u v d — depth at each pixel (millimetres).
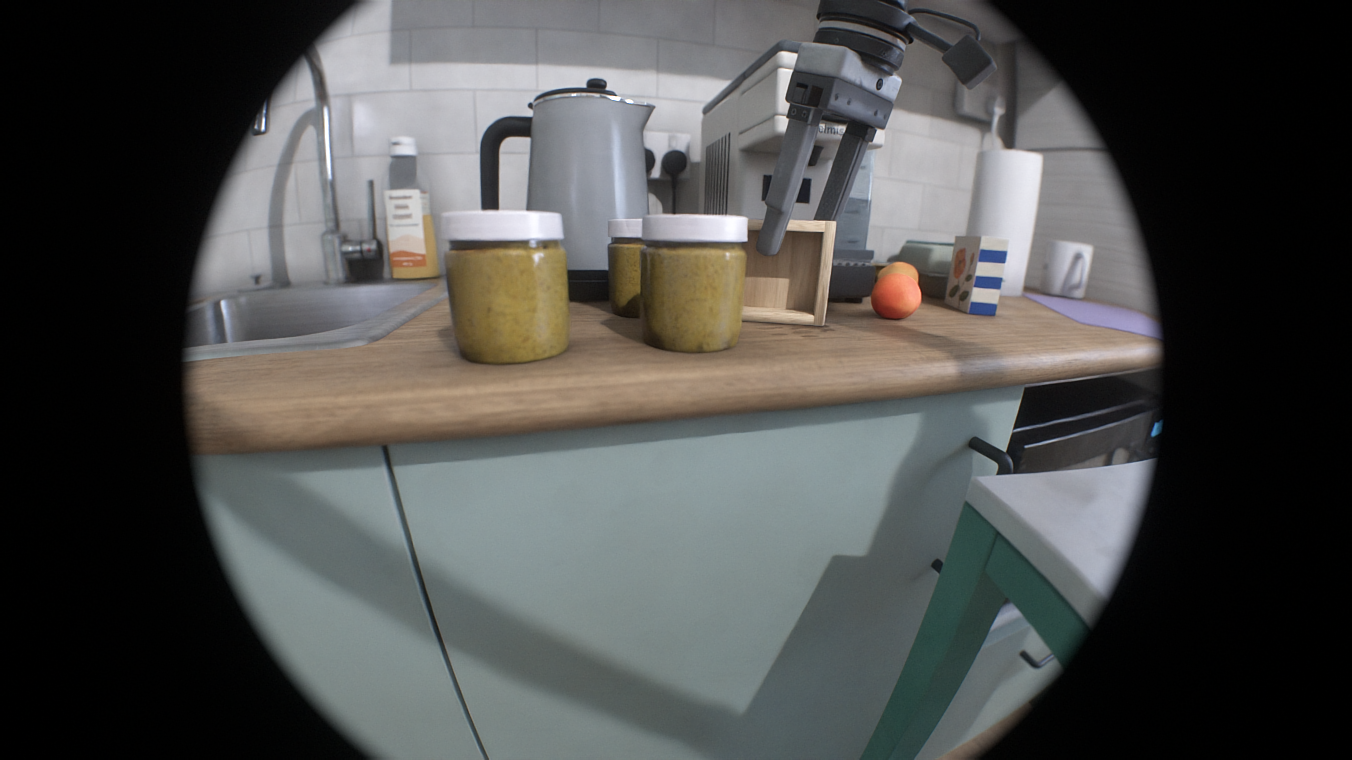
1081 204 729
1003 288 630
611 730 337
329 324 595
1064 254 649
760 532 301
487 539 249
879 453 307
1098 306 589
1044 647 558
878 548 342
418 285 616
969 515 223
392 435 197
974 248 433
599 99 416
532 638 282
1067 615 150
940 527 357
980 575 212
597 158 427
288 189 594
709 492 278
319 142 548
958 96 822
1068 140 725
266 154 564
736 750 398
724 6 672
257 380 203
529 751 323
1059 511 188
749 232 366
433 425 200
